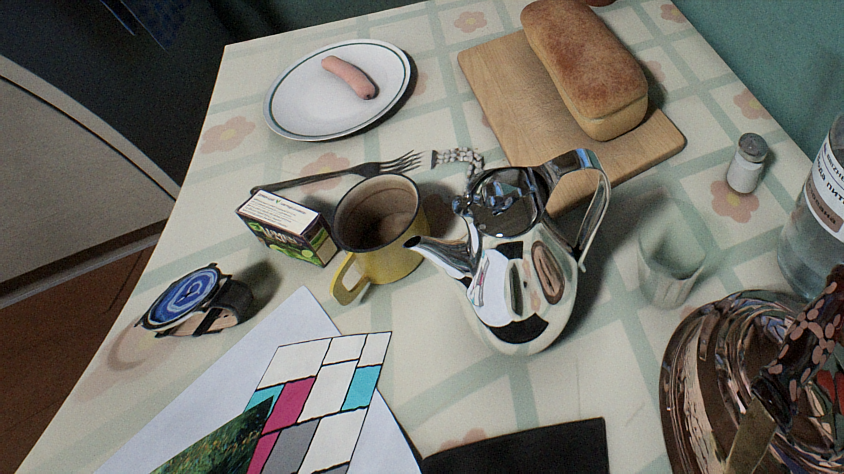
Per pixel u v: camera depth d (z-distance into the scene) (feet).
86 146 3.584
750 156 1.933
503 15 2.987
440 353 1.662
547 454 1.469
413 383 1.611
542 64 2.574
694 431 1.410
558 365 1.632
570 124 2.278
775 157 2.226
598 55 2.176
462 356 1.654
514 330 1.444
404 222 1.981
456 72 2.625
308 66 2.601
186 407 1.646
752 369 1.284
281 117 2.344
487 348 1.668
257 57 2.717
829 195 1.448
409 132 2.331
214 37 5.068
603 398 1.574
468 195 1.333
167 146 3.978
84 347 4.111
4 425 3.932
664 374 1.610
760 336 1.328
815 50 2.089
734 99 2.482
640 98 2.131
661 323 1.722
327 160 2.218
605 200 1.475
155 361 1.736
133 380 1.717
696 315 1.732
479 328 1.485
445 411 1.562
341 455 1.522
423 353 1.664
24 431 3.889
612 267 1.861
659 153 2.160
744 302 1.499
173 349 1.748
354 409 1.577
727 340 1.405
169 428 1.626
